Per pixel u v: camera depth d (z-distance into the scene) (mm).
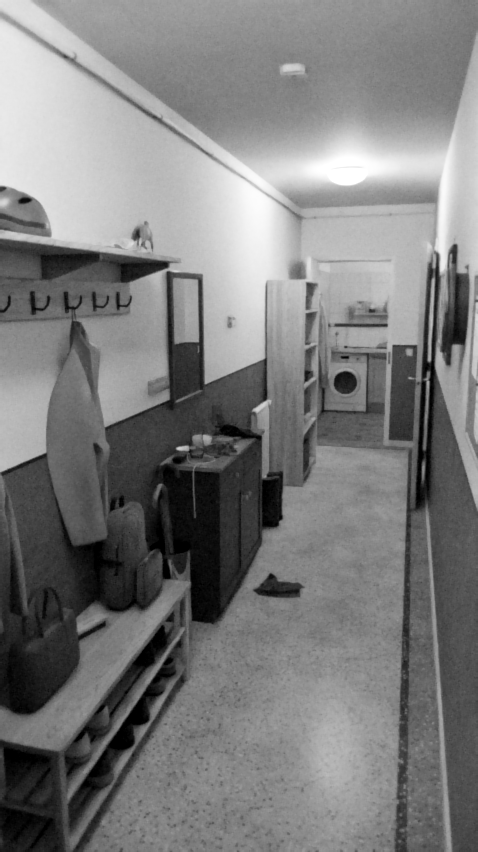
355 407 9384
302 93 3033
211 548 3283
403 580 3853
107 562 2494
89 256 2139
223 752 2412
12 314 2011
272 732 2520
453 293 2137
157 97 3078
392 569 4008
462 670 1822
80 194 2428
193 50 2493
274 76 2795
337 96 3083
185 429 3690
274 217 5748
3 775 1485
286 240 6326
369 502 5306
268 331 5563
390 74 2781
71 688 2047
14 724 1876
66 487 2365
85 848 1996
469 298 2145
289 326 5507
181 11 2151
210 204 3956
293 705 2685
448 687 2281
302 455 5686
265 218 5408
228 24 2257
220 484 3226
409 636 3223
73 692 2026
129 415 2942
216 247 4114
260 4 2103
